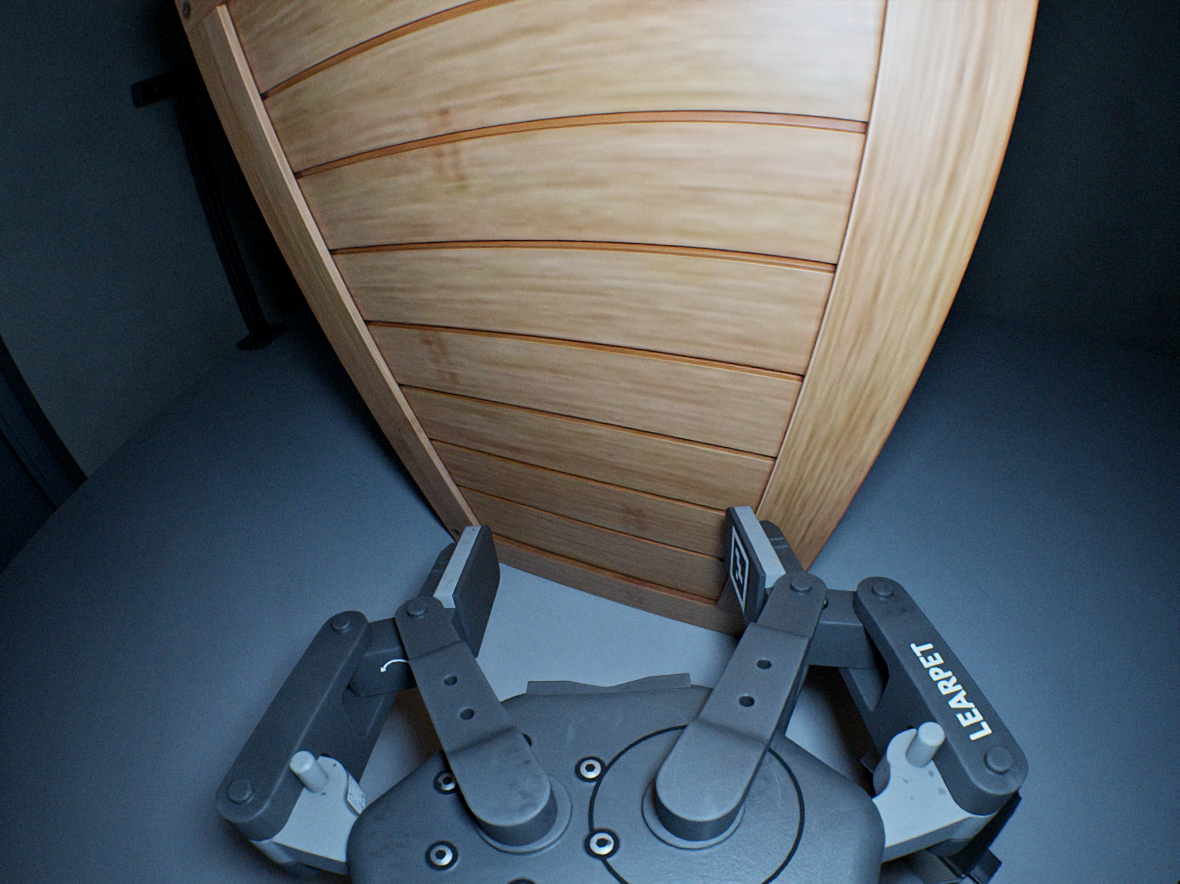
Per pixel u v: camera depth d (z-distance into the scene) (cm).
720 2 6.3
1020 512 24.5
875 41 5.7
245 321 69.3
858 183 7.4
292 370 50.7
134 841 12.4
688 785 5.4
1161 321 45.2
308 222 14.2
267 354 55.9
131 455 40.8
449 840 5.4
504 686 21.1
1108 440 27.9
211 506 32.9
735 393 12.7
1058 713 14.4
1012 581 20.9
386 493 32.6
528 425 17.5
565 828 5.5
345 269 15.6
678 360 12.8
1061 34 29.2
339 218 13.9
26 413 39.3
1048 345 41.0
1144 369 35.6
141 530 31.0
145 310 49.9
